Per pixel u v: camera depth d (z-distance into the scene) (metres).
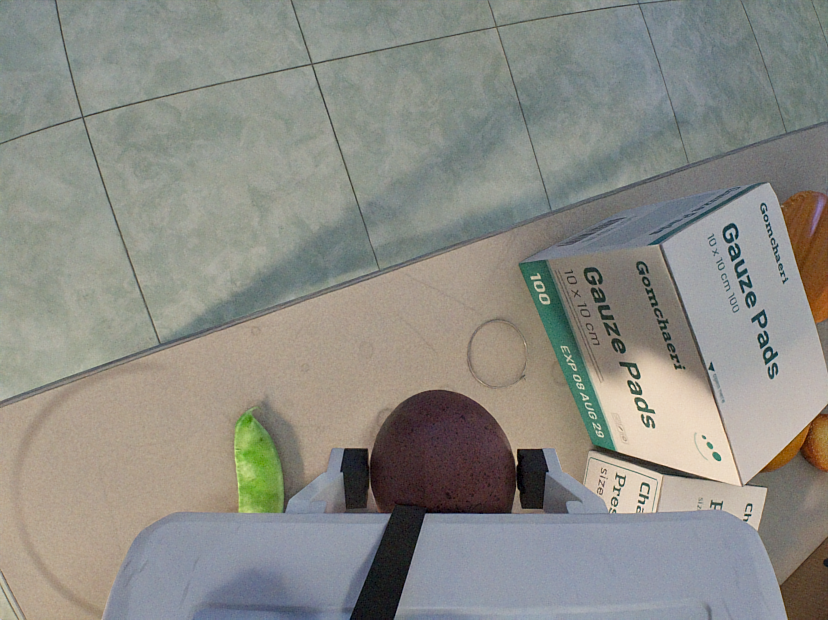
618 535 0.189
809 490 0.469
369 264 1.138
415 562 0.183
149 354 0.299
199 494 0.305
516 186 1.253
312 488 0.226
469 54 1.221
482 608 0.168
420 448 0.227
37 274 0.942
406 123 1.170
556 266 0.339
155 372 0.299
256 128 1.069
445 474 0.223
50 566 0.278
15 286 0.930
